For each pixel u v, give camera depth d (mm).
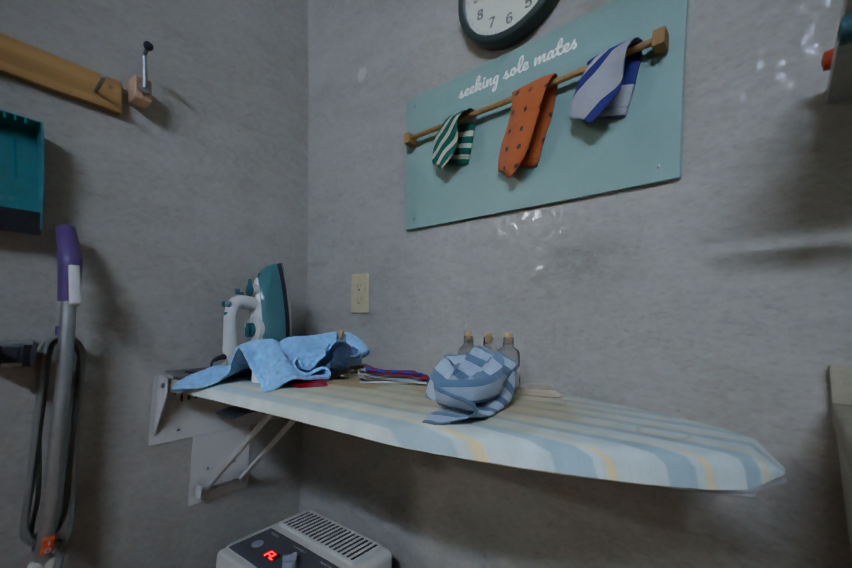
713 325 677
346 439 1217
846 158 604
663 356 717
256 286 1091
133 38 1043
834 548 599
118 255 997
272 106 1302
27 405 888
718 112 689
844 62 527
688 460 408
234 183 1203
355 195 1237
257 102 1266
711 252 683
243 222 1219
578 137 811
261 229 1260
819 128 621
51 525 851
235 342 1045
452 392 532
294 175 1352
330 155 1320
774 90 652
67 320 865
